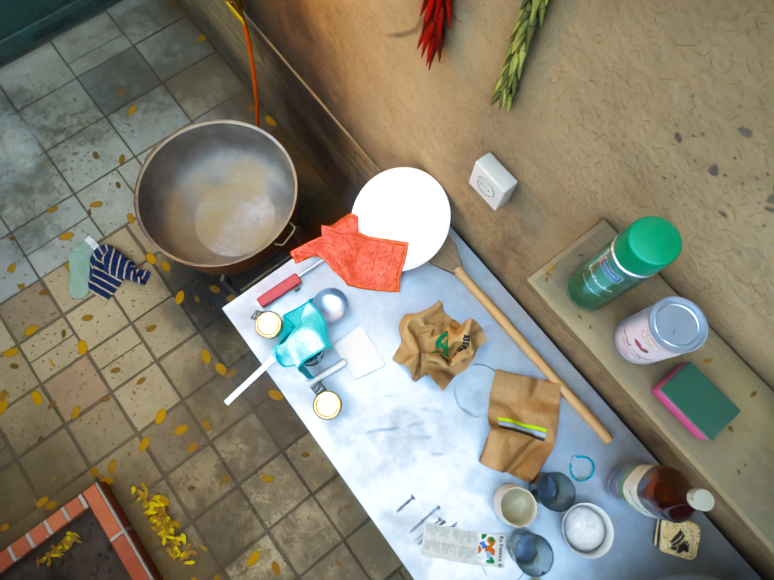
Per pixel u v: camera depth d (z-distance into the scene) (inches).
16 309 86.52
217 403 82.39
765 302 26.95
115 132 95.80
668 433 29.63
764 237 24.59
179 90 98.48
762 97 20.73
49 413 81.89
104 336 85.30
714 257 27.88
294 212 70.74
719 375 30.56
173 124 96.43
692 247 28.74
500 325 51.73
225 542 76.87
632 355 29.88
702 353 30.91
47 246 89.61
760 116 21.25
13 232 90.33
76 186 92.76
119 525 74.91
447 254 53.60
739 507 28.58
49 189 92.58
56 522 75.01
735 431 29.69
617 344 30.77
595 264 27.66
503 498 47.40
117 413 81.91
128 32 101.99
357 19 44.85
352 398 50.19
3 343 84.93
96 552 75.55
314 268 53.85
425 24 34.43
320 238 54.71
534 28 27.59
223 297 87.20
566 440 49.21
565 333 48.96
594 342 31.06
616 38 24.55
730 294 28.59
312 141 83.05
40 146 94.90
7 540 76.87
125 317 86.27
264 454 80.26
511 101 33.62
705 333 26.93
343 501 78.49
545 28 27.79
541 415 49.16
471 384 50.62
